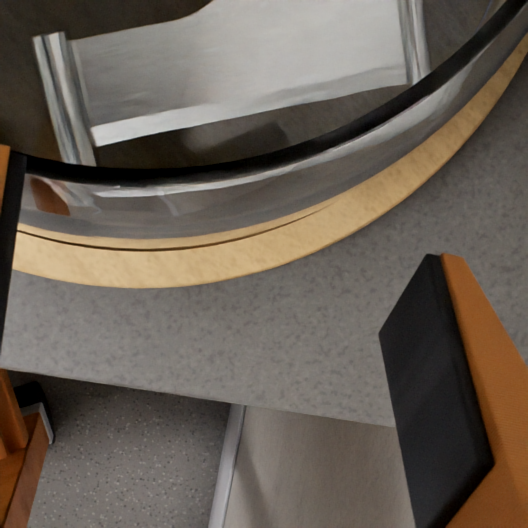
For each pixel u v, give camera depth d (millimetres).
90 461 1263
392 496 572
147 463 1270
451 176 329
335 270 331
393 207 329
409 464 130
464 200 331
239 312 330
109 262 299
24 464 1000
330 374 337
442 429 124
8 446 1039
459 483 118
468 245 334
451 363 125
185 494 1282
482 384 122
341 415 339
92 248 298
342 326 334
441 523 122
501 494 113
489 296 338
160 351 329
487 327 130
